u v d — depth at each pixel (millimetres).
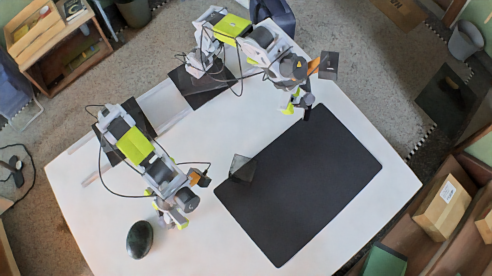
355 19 2228
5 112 1672
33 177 1741
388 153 1087
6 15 1460
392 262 1416
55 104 1945
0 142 1830
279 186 1039
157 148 1090
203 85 1146
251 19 1895
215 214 1006
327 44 2127
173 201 777
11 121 1896
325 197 1024
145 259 944
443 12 2328
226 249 964
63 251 1573
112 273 920
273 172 1057
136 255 913
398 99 1969
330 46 2121
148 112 1143
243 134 1112
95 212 998
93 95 1968
